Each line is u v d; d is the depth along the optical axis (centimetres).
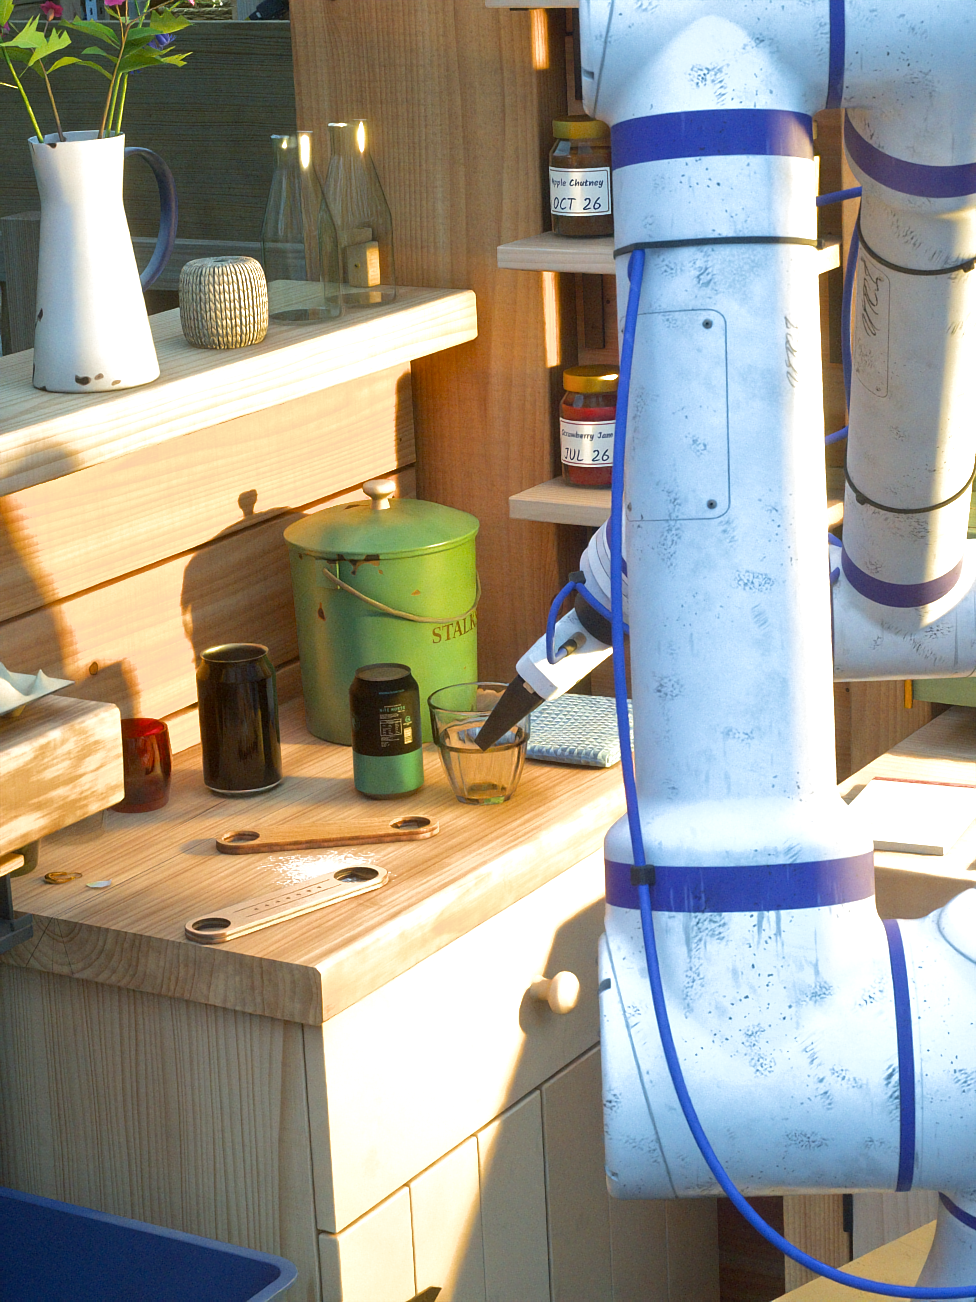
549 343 286.1
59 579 252.5
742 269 173.6
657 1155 174.4
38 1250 227.3
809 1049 172.9
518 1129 247.6
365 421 288.7
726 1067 172.9
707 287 173.6
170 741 268.0
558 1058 252.2
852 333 269.2
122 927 228.2
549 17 280.0
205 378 254.0
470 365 290.9
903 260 189.9
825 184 272.6
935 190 182.8
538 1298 253.4
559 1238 255.4
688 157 173.7
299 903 229.0
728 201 173.4
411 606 263.7
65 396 247.3
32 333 571.0
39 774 195.3
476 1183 242.7
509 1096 245.9
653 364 175.4
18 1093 239.4
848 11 172.8
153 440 249.1
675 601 175.2
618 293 178.6
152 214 569.7
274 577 279.1
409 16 284.5
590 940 254.8
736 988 172.8
